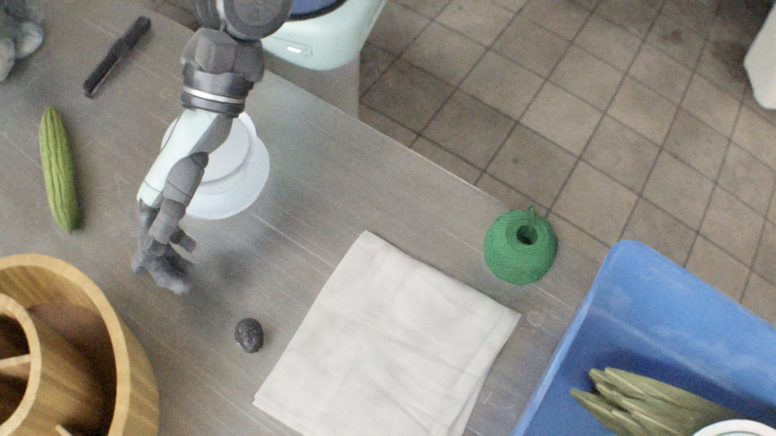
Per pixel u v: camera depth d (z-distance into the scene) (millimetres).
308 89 967
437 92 1764
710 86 1906
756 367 547
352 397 575
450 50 1838
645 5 2041
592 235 1617
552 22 1938
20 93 690
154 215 509
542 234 605
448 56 1827
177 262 564
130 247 618
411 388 584
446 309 619
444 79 1787
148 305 595
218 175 585
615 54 1909
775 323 1560
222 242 631
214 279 614
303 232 644
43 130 629
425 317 614
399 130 1696
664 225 1654
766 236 1678
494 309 617
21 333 478
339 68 954
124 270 607
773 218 1709
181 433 546
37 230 614
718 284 1594
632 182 1702
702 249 1635
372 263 628
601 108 1803
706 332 553
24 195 630
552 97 1799
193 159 500
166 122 686
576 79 1841
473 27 1890
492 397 591
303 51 836
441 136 1701
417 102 1742
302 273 626
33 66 710
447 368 594
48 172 606
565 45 1899
